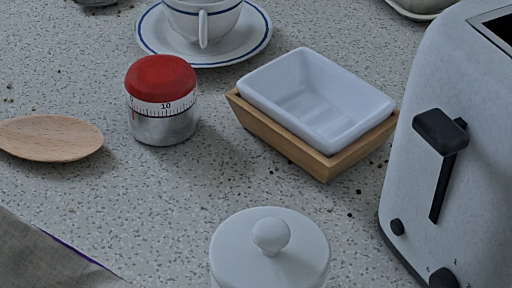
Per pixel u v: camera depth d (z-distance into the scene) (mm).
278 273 513
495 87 458
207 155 687
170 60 683
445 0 854
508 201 466
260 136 695
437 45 495
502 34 525
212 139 702
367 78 773
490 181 473
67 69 775
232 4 752
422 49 510
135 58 790
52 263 490
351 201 649
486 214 485
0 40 811
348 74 695
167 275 589
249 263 519
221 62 757
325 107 698
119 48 802
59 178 662
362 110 687
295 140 649
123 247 608
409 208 559
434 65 495
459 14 512
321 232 540
